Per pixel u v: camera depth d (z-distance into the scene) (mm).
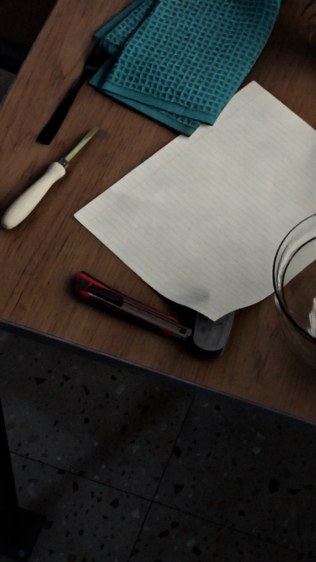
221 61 1667
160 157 1618
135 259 1547
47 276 1536
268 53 1703
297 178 1606
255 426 2272
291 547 2167
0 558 2152
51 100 1662
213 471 2231
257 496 2210
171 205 1584
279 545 2168
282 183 1602
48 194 1592
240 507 2200
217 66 1663
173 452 2247
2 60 2097
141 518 2188
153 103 1649
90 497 2206
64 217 1576
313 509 2199
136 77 1660
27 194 1566
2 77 2640
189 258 1549
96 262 1546
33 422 2272
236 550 2163
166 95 1647
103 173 1608
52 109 1655
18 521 2124
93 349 1490
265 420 2278
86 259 1548
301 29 1723
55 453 2244
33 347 2343
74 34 1715
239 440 2259
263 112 1654
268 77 1684
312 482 2223
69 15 1731
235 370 1479
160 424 2272
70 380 2312
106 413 2281
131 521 2186
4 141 1630
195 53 1673
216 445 2254
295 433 2267
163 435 2262
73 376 2315
